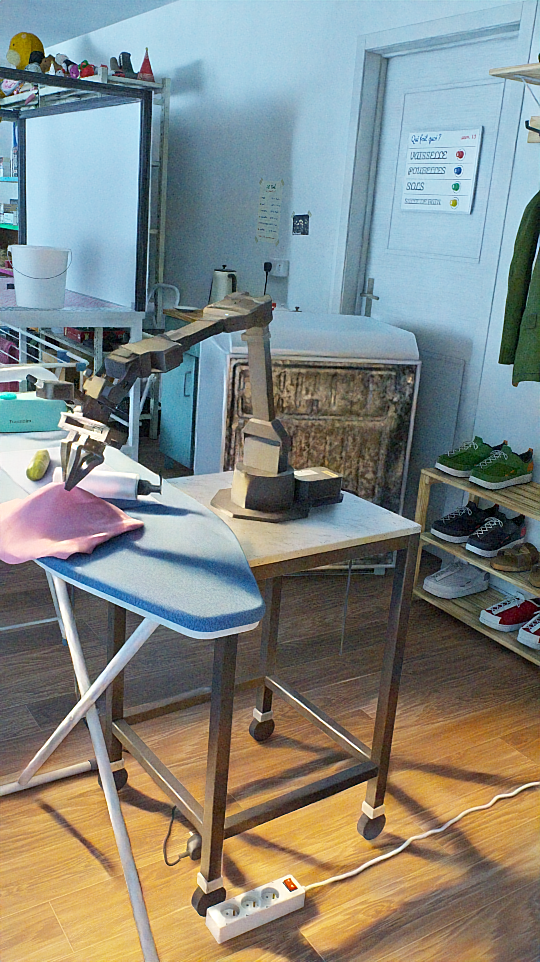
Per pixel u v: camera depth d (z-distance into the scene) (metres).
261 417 1.720
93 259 4.517
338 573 3.460
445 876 1.876
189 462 4.376
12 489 1.509
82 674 1.670
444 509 3.625
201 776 2.148
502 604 2.934
